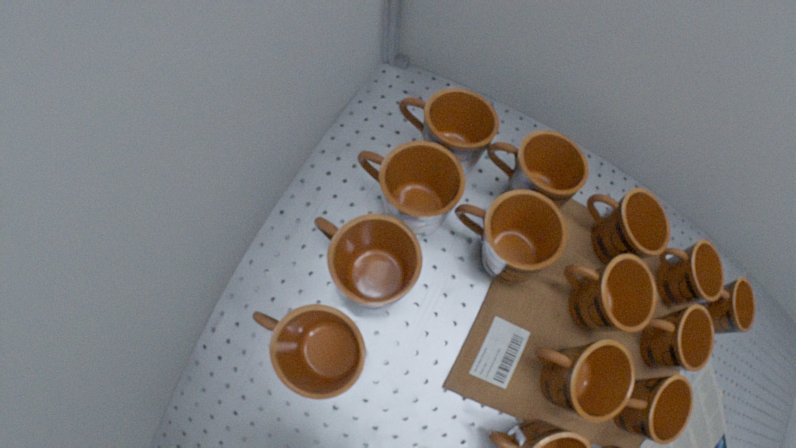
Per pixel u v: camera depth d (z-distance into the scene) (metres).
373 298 0.390
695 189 0.395
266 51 0.258
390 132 0.471
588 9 0.283
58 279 0.143
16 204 0.097
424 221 0.351
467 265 0.414
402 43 0.481
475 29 0.397
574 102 0.419
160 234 0.241
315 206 0.431
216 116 0.245
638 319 0.320
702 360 0.293
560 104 0.438
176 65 0.177
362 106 0.484
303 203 0.432
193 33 0.174
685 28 0.220
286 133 0.367
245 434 0.335
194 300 0.331
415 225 0.368
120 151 0.166
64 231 0.141
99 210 0.167
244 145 0.304
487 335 0.384
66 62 0.097
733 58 0.199
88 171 0.146
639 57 0.294
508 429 0.351
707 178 0.362
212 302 0.372
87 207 0.155
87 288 0.174
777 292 0.390
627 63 0.313
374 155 0.363
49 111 0.100
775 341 0.377
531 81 0.430
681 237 0.442
